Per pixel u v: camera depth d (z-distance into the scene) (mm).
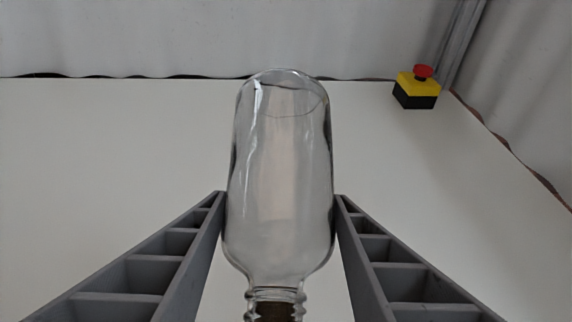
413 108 763
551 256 492
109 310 70
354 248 97
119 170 535
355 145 645
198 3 690
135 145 583
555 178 610
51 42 688
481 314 71
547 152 615
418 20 777
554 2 585
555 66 598
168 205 493
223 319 380
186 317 82
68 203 477
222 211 130
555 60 600
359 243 97
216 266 428
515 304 429
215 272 422
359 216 116
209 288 406
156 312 66
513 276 460
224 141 615
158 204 493
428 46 832
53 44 689
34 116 614
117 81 730
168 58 744
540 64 625
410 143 668
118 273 83
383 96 797
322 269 440
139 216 473
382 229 106
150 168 545
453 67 814
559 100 583
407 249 94
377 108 754
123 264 84
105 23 672
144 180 525
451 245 490
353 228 106
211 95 725
